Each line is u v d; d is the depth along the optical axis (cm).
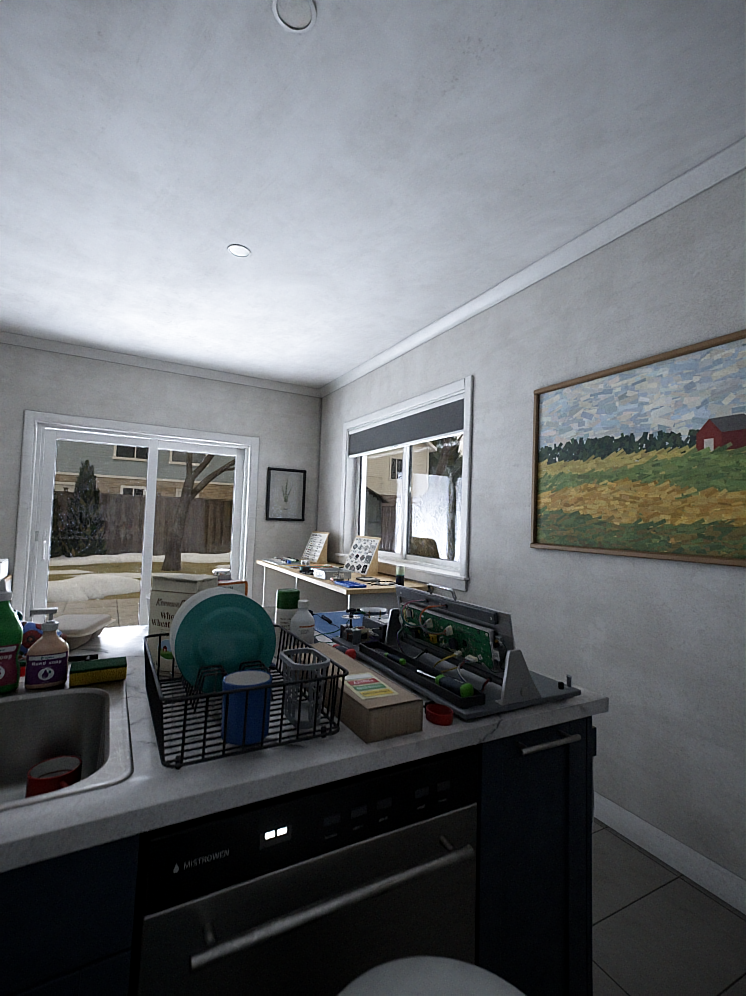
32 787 90.8
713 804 179.6
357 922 81.5
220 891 70.9
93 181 210.8
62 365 417.8
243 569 494.3
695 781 185.0
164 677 113.9
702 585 185.5
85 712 104.4
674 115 168.1
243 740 75.5
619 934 158.3
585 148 182.7
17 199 225.8
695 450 189.1
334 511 489.7
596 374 227.4
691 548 188.5
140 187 213.0
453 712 96.1
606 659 218.6
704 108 165.3
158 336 388.9
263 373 477.5
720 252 186.7
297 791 78.7
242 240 249.4
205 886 69.8
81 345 418.1
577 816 108.7
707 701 182.4
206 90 163.9
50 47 152.4
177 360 447.6
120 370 439.0
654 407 204.0
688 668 188.6
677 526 193.4
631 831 204.5
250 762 76.1
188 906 68.7
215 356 432.0
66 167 203.3
